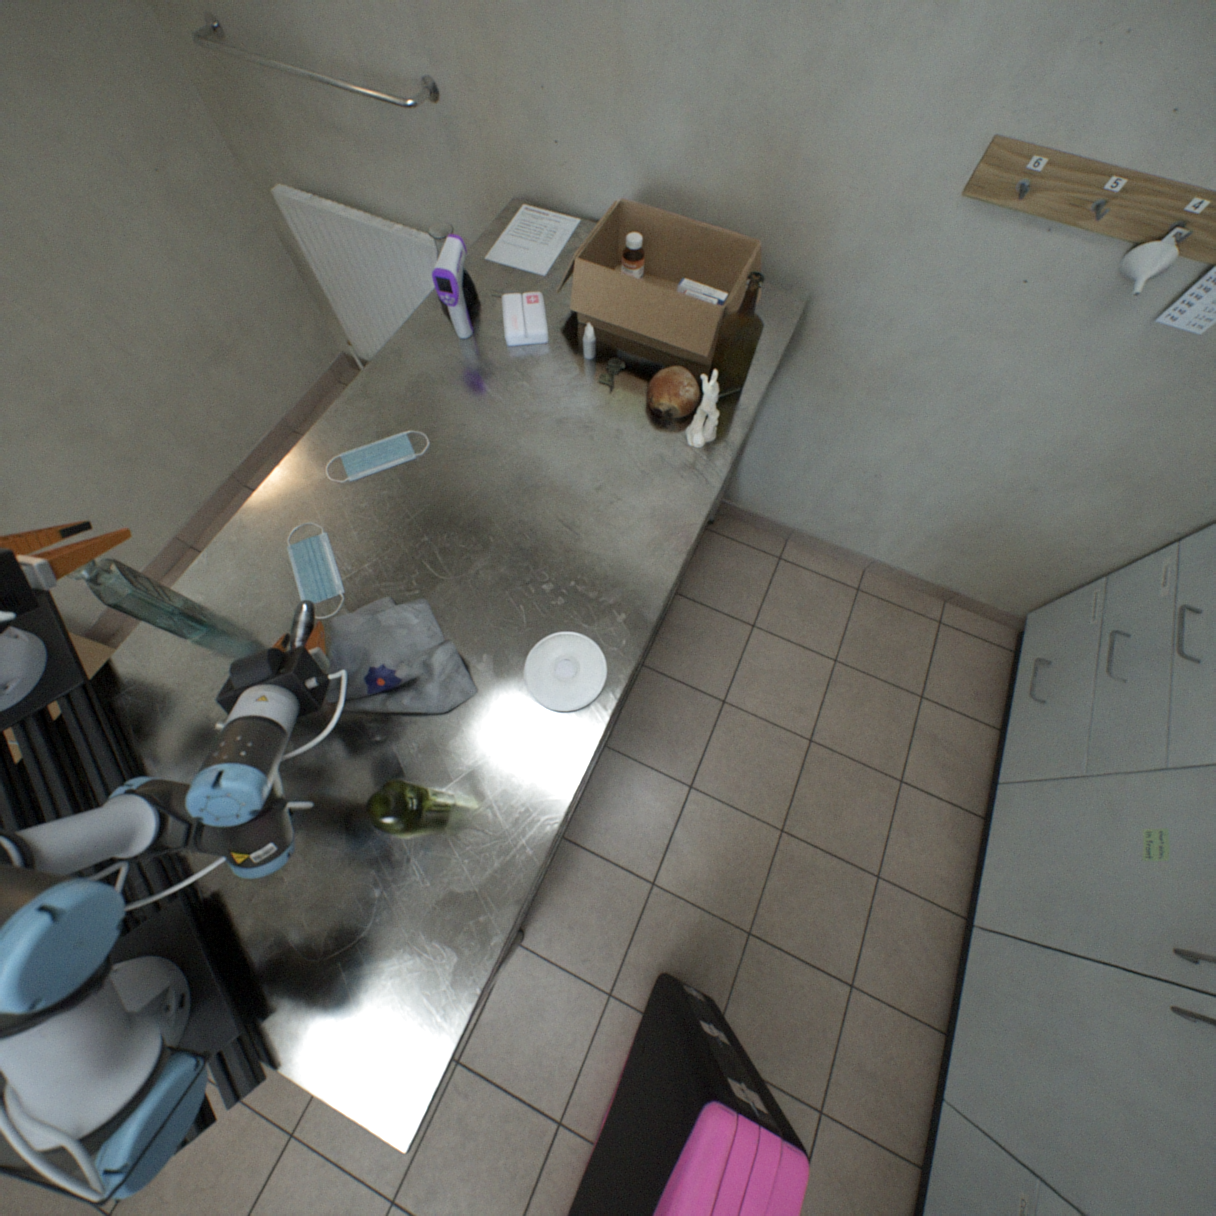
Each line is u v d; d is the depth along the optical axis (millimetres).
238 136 1441
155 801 519
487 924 663
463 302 987
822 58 826
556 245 1157
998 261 952
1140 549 1334
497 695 774
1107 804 1133
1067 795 1242
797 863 1513
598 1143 1196
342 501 897
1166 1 654
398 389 994
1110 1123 879
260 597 827
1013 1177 992
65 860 437
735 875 1498
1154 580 1264
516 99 1064
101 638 1711
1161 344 953
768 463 1641
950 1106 1190
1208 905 877
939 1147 1172
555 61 981
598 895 1473
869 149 896
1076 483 1255
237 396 1810
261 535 870
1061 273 927
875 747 1642
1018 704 1545
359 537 871
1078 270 914
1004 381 1126
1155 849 996
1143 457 1137
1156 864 984
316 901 669
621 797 1573
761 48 846
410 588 838
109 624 1716
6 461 1325
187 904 661
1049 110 771
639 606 832
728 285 1067
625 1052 1339
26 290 1234
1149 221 815
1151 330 942
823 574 1870
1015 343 1054
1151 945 934
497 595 836
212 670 781
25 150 1145
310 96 1250
